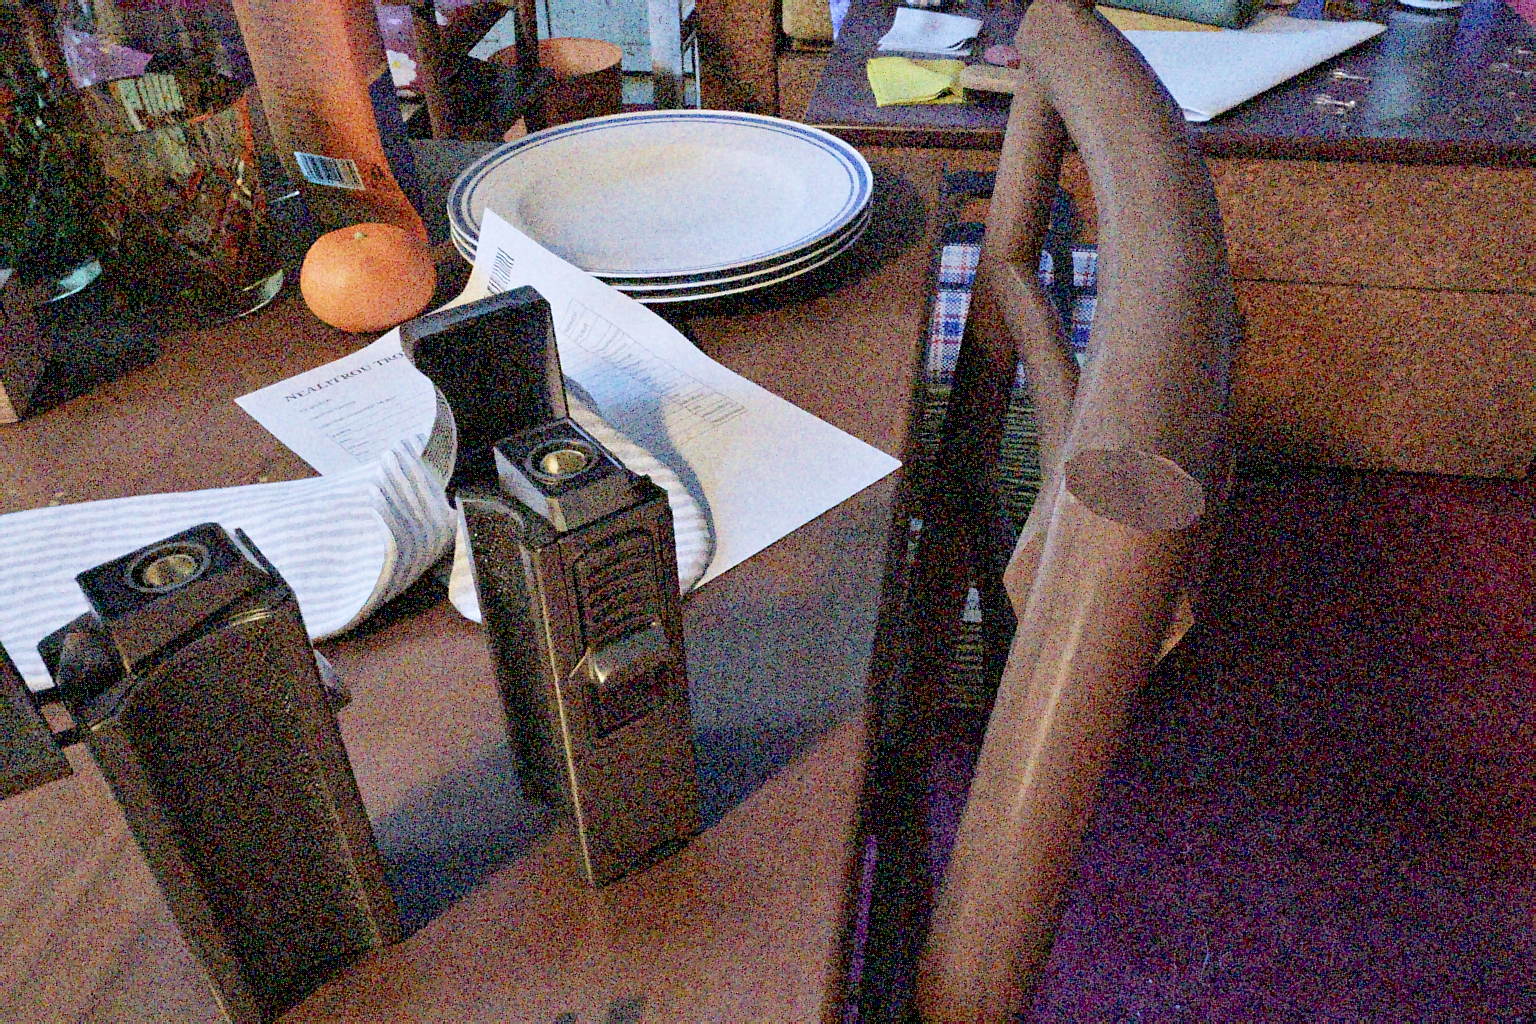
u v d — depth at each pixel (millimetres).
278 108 563
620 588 251
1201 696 1401
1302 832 1248
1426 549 1599
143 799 225
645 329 503
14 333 478
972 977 277
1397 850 1228
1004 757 242
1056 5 479
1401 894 1187
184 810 235
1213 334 275
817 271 559
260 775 246
